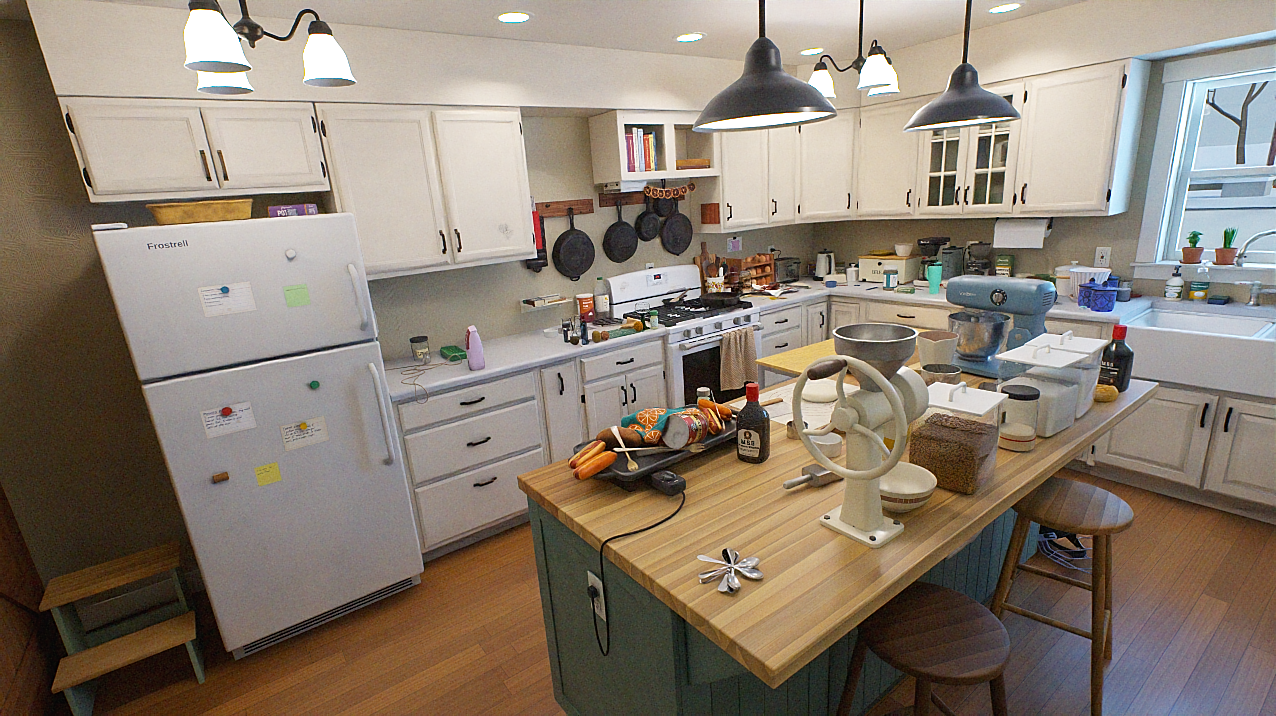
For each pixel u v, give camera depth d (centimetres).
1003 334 224.5
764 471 164.0
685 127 393.4
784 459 170.3
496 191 299.9
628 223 385.3
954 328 226.7
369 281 302.3
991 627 137.1
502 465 296.8
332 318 224.5
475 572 280.9
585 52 313.1
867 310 406.9
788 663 98.9
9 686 189.8
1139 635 214.1
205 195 232.8
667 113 354.0
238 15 226.5
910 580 120.1
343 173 257.6
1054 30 312.1
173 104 222.2
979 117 173.5
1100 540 174.3
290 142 244.8
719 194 391.5
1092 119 308.4
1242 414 265.0
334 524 239.1
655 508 149.0
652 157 357.2
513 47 290.4
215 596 218.8
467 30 270.0
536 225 320.7
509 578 274.4
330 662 230.8
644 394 343.0
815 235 499.1
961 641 134.0
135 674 232.4
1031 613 190.0
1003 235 369.0
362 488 243.0
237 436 213.4
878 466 118.6
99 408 249.3
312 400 225.8
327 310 223.0
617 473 155.3
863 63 257.4
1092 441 173.8
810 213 433.8
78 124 206.8
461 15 248.5
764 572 121.1
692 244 424.4
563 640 178.1
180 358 199.5
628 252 386.4
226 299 203.9
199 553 213.3
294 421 223.5
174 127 222.5
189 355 200.8
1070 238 354.3
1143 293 332.5
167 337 196.4
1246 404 262.7
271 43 234.1
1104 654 204.9
